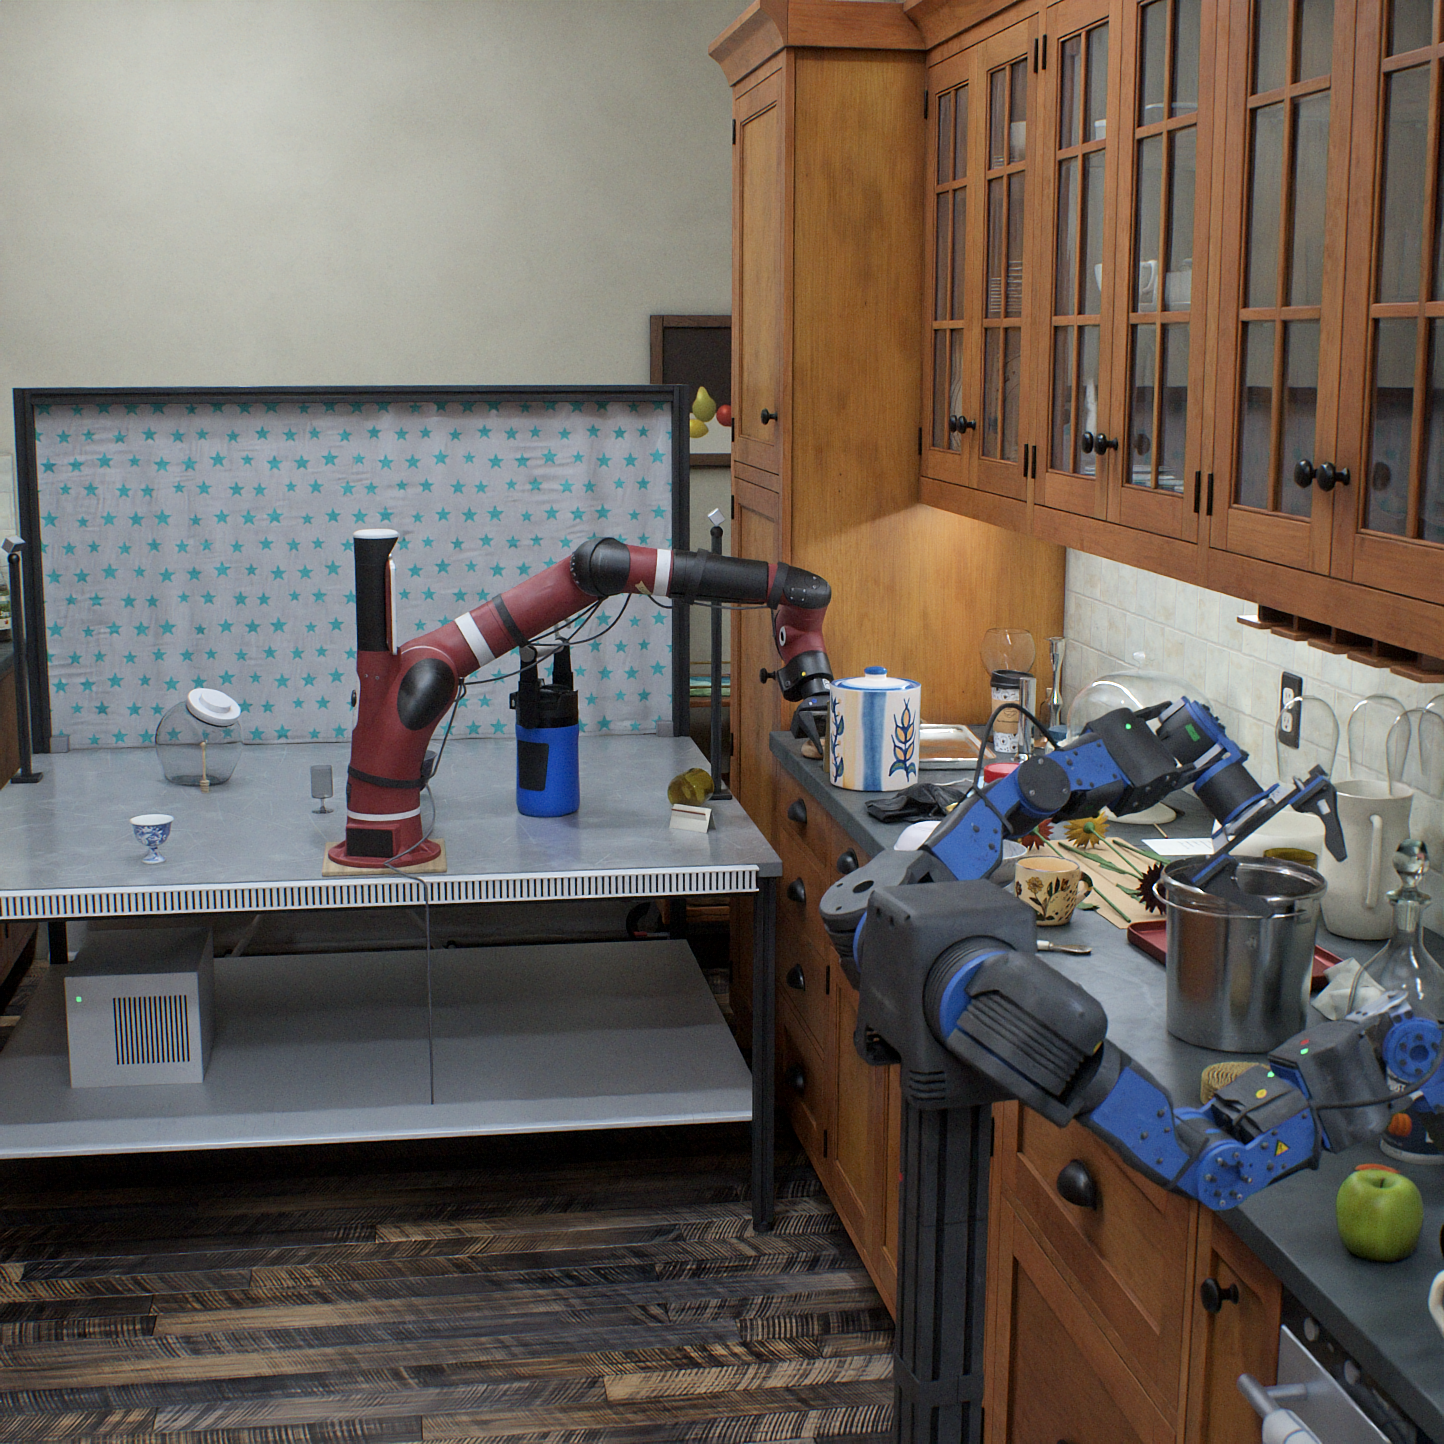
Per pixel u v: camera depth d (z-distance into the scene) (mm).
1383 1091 1700
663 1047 4321
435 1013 4533
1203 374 2698
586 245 5577
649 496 4961
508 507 4905
